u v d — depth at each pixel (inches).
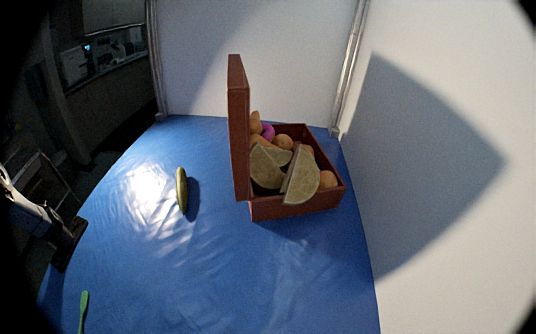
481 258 5.18
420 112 11.56
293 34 24.39
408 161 12.91
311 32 24.01
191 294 12.21
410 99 12.77
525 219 3.30
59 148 47.02
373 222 17.21
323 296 13.52
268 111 33.46
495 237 4.72
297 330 11.21
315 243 17.46
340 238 18.08
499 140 5.10
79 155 49.71
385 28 15.78
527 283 2.23
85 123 52.27
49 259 24.49
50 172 35.62
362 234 18.58
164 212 17.68
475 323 3.87
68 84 38.46
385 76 16.79
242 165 13.29
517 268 3.02
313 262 15.93
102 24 48.53
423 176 10.98
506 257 3.79
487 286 4.24
